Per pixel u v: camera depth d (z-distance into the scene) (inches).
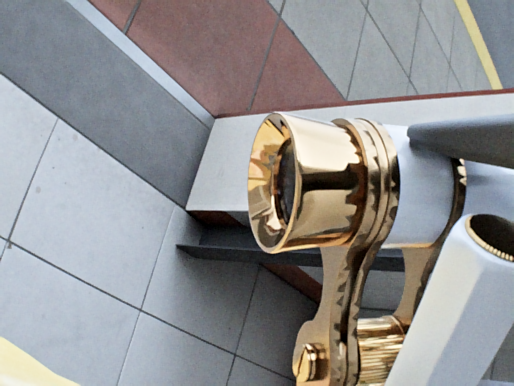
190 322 49.66
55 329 38.68
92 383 41.01
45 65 38.32
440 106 40.68
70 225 40.06
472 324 3.02
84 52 41.02
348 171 3.64
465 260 2.98
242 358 55.38
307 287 61.29
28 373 6.05
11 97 36.19
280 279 60.41
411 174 3.77
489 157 3.07
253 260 46.21
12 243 36.30
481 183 3.96
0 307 35.26
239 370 54.86
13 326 35.97
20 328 36.40
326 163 3.58
